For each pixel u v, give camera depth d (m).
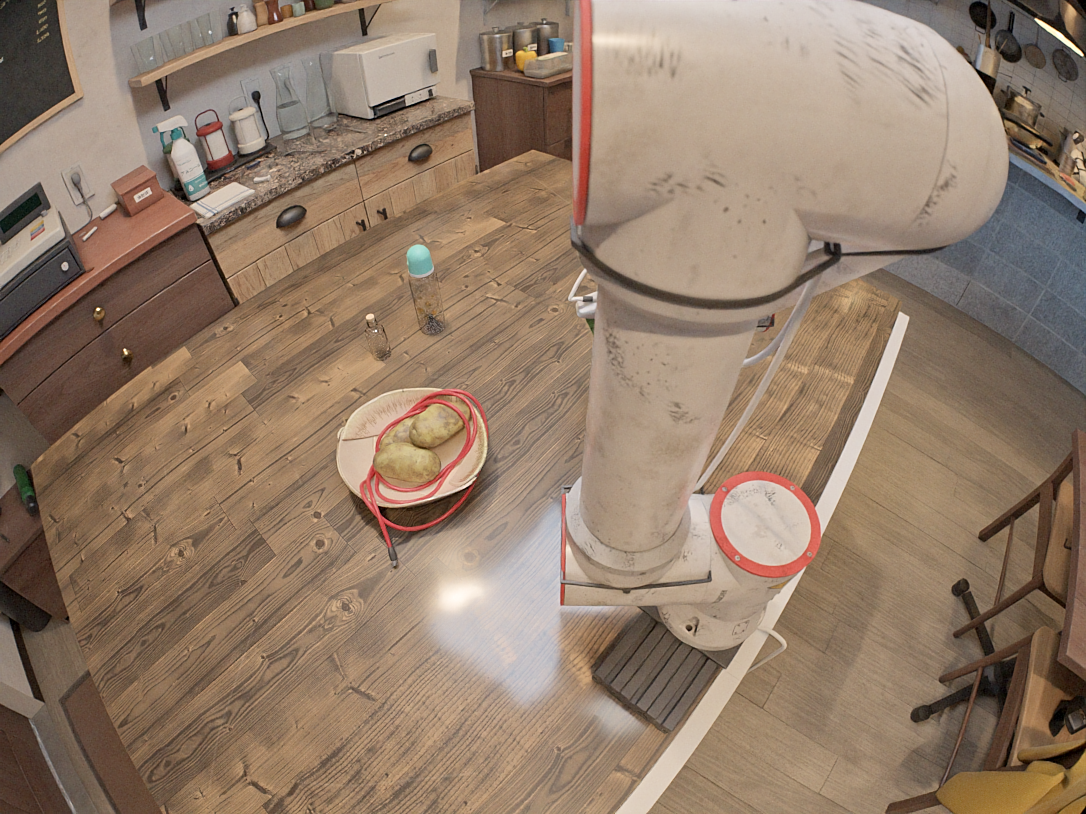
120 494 0.775
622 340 0.258
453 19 1.720
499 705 0.582
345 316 1.074
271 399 0.921
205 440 0.858
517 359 0.973
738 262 0.189
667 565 0.430
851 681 1.171
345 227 1.444
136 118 1.058
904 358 1.993
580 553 0.435
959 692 1.037
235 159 1.297
